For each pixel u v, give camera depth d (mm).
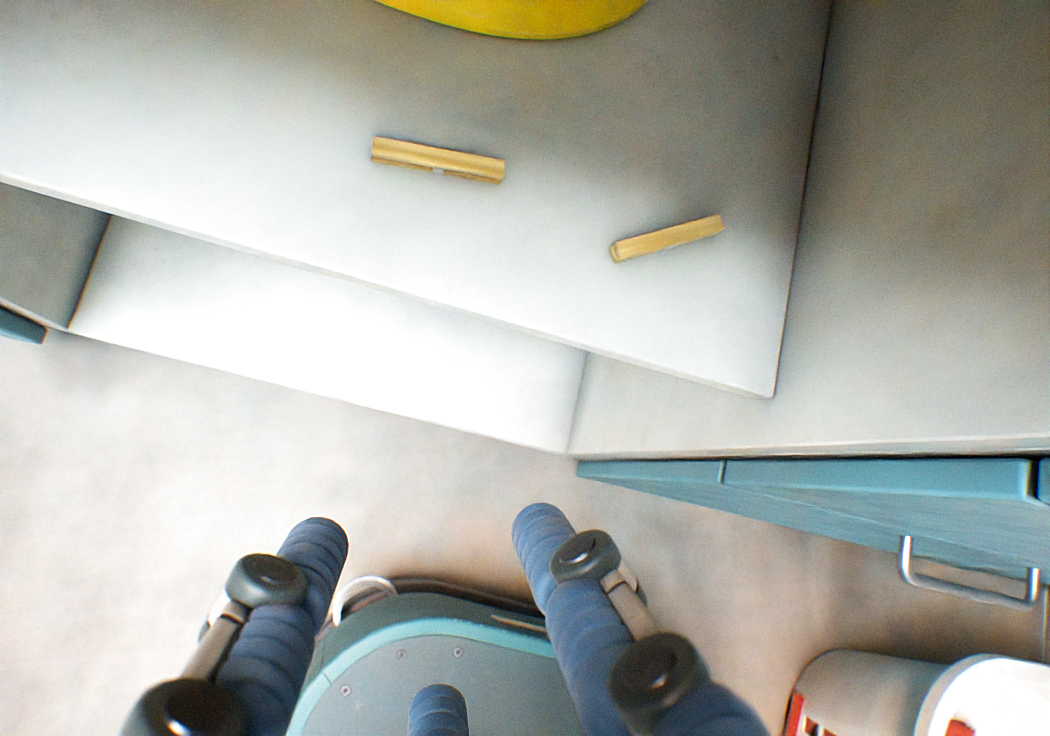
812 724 865
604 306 373
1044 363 241
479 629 552
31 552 697
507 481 838
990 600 560
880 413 310
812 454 379
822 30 443
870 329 332
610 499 869
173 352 661
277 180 337
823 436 344
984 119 297
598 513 863
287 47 348
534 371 755
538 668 559
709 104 411
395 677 529
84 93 319
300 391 789
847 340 346
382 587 660
